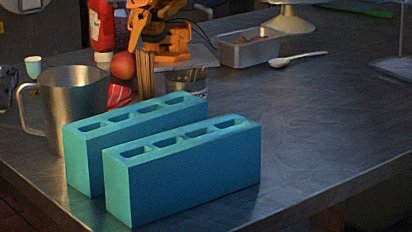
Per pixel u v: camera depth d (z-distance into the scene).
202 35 2.049
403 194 2.536
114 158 1.096
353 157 1.329
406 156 1.347
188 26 1.814
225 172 1.189
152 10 1.751
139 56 1.560
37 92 1.641
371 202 2.491
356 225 2.312
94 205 1.178
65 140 1.210
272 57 1.834
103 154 1.122
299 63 1.819
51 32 3.228
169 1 1.816
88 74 1.385
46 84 1.365
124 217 1.117
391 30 2.091
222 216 1.143
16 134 1.440
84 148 1.167
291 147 1.372
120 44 1.930
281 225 1.174
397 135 1.415
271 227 1.159
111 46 1.814
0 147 1.384
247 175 1.221
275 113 1.524
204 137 1.161
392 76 1.728
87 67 1.381
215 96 1.617
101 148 1.183
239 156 1.196
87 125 1.213
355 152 1.348
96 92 1.310
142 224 1.118
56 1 3.197
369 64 1.778
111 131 1.188
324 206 1.231
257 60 1.804
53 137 1.330
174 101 1.322
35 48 3.202
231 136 1.172
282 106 1.559
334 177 1.258
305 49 1.924
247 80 1.709
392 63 1.807
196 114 1.298
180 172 1.131
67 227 1.172
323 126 1.460
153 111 1.262
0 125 1.482
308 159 1.324
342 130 1.441
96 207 1.172
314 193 1.208
